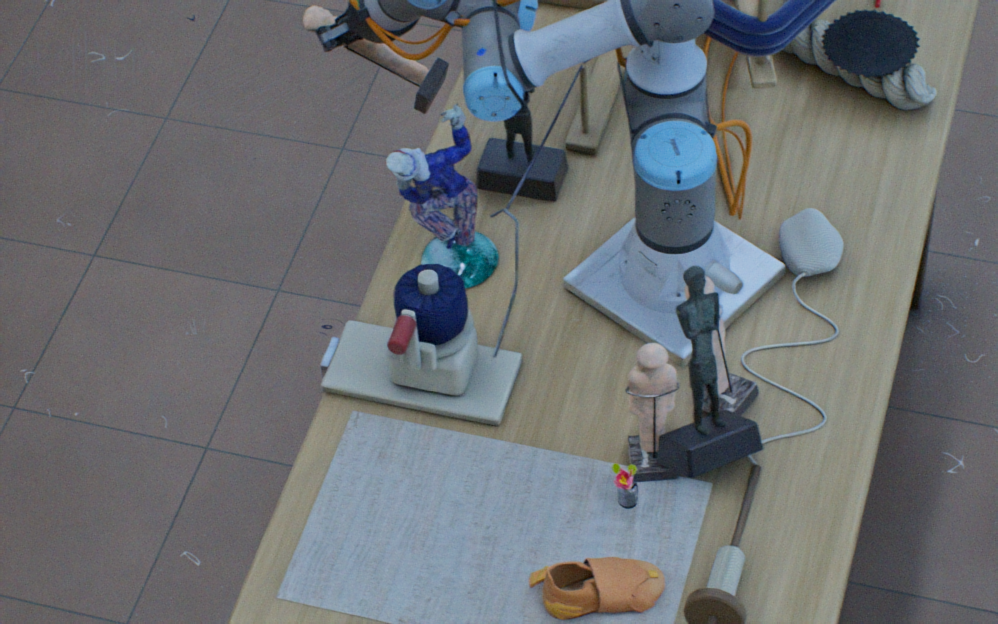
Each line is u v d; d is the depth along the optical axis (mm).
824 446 2466
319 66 4025
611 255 2637
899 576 3274
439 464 2480
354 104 3958
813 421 2488
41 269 3754
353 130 3918
